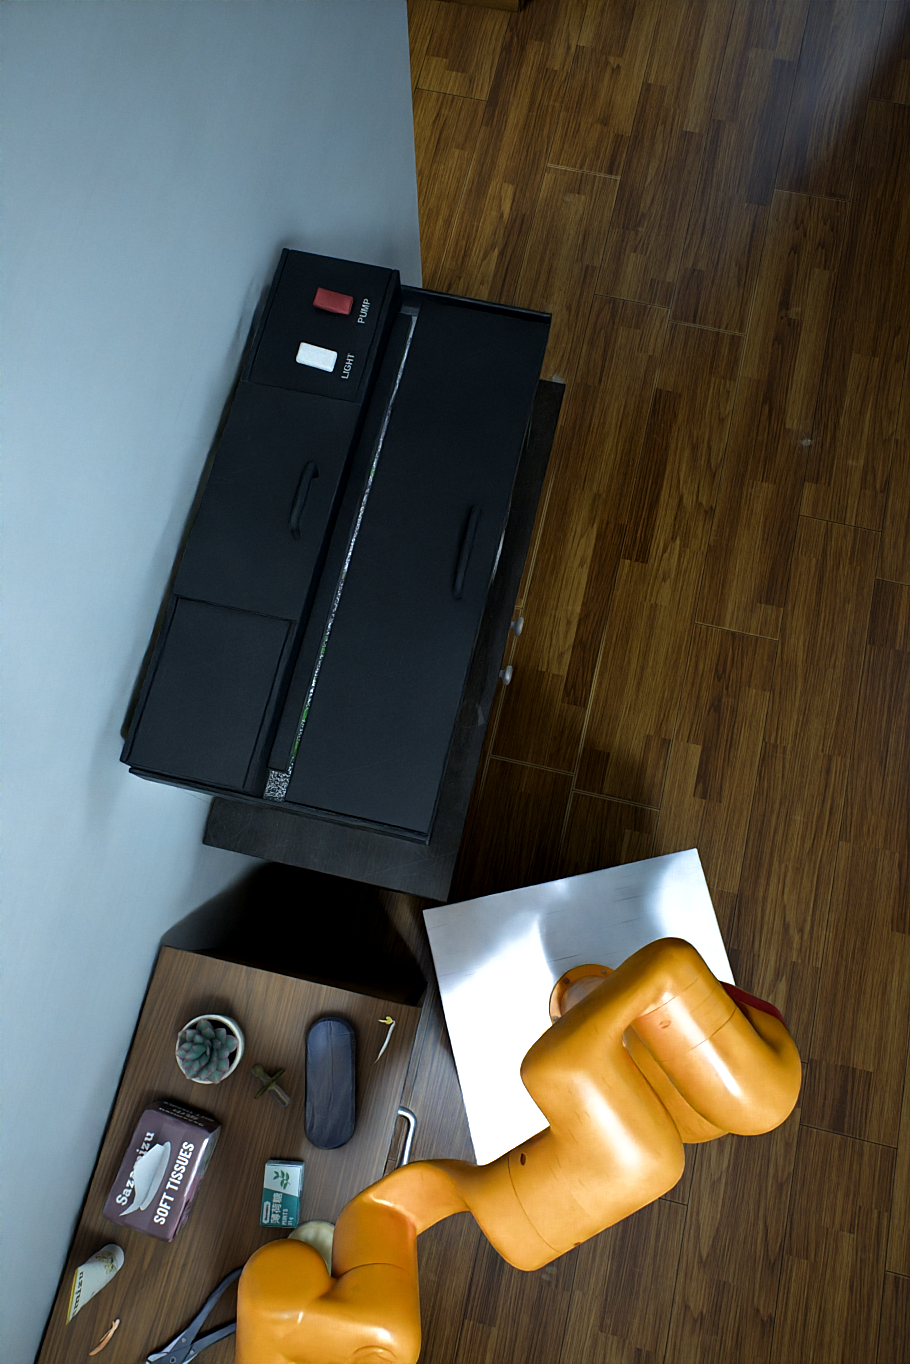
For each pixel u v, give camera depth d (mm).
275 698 933
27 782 814
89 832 967
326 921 2026
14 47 592
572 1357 1831
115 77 708
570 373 2327
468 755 1347
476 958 1376
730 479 2257
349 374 1016
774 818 2069
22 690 771
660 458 2272
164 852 1216
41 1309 1147
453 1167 799
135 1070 1204
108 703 943
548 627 2175
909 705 2125
